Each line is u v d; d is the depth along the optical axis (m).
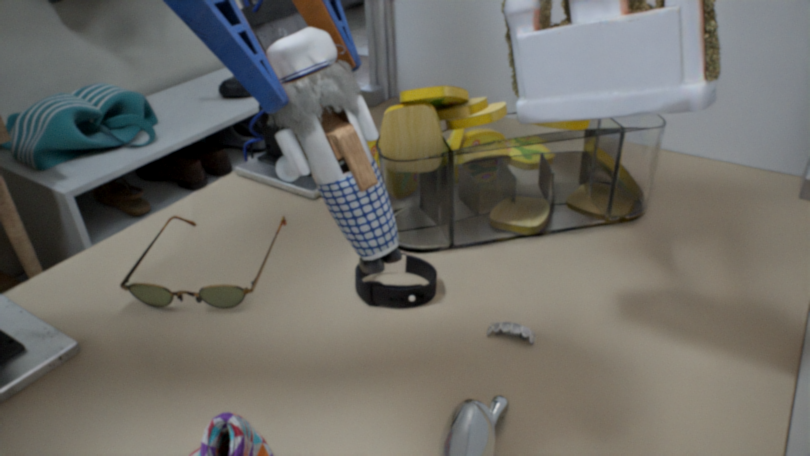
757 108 0.722
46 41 1.682
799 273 0.573
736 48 0.705
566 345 0.503
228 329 0.536
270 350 0.511
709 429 0.428
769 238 0.624
